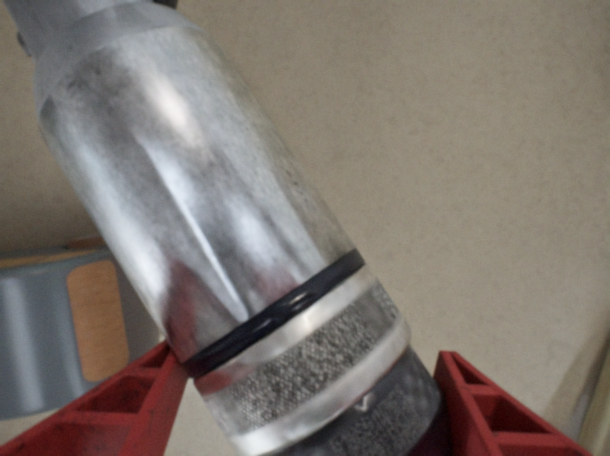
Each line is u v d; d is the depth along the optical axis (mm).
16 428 297
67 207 281
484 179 291
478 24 279
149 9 88
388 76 280
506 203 293
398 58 279
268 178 82
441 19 277
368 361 77
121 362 228
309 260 79
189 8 270
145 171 78
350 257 87
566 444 75
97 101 79
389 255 294
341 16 274
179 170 78
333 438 75
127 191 79
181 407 301
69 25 88
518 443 74
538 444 74
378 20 276
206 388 81
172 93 81
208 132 81
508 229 295
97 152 80
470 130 286
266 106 279
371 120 283
